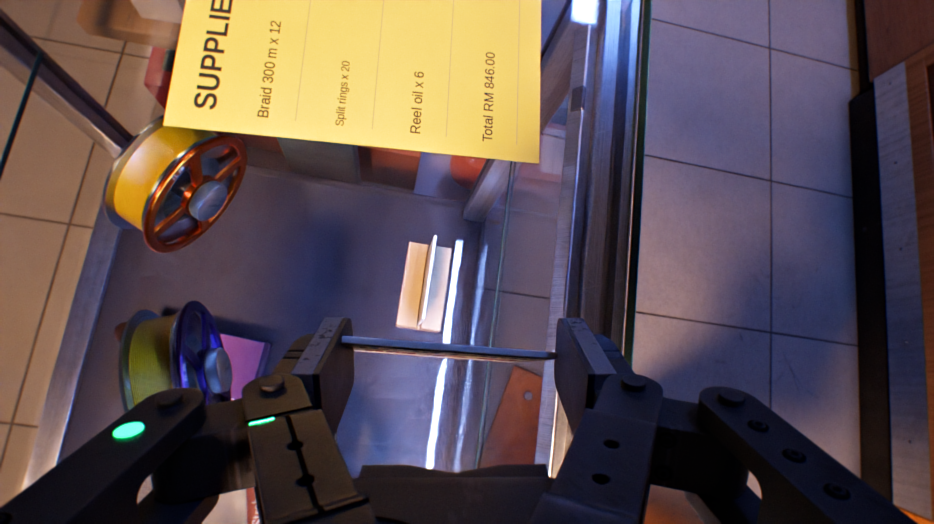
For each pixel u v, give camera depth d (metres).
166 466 0.100
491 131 0.220
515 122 0.223
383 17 0.223
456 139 0.217
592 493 0.072
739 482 0.104
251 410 0.100
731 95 1.403
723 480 0.104
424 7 0.227
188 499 0.103
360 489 0.081
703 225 1.310
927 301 1.136
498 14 0.232
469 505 0.078
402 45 0.221
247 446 0.104
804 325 1.304
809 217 1.369
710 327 1.259
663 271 1.267
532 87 0.228
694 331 1.250
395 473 0.086
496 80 0.226
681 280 1.271
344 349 0.143
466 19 0.229
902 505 1.119
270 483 0.073
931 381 1.100
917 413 1.121
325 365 0.122
